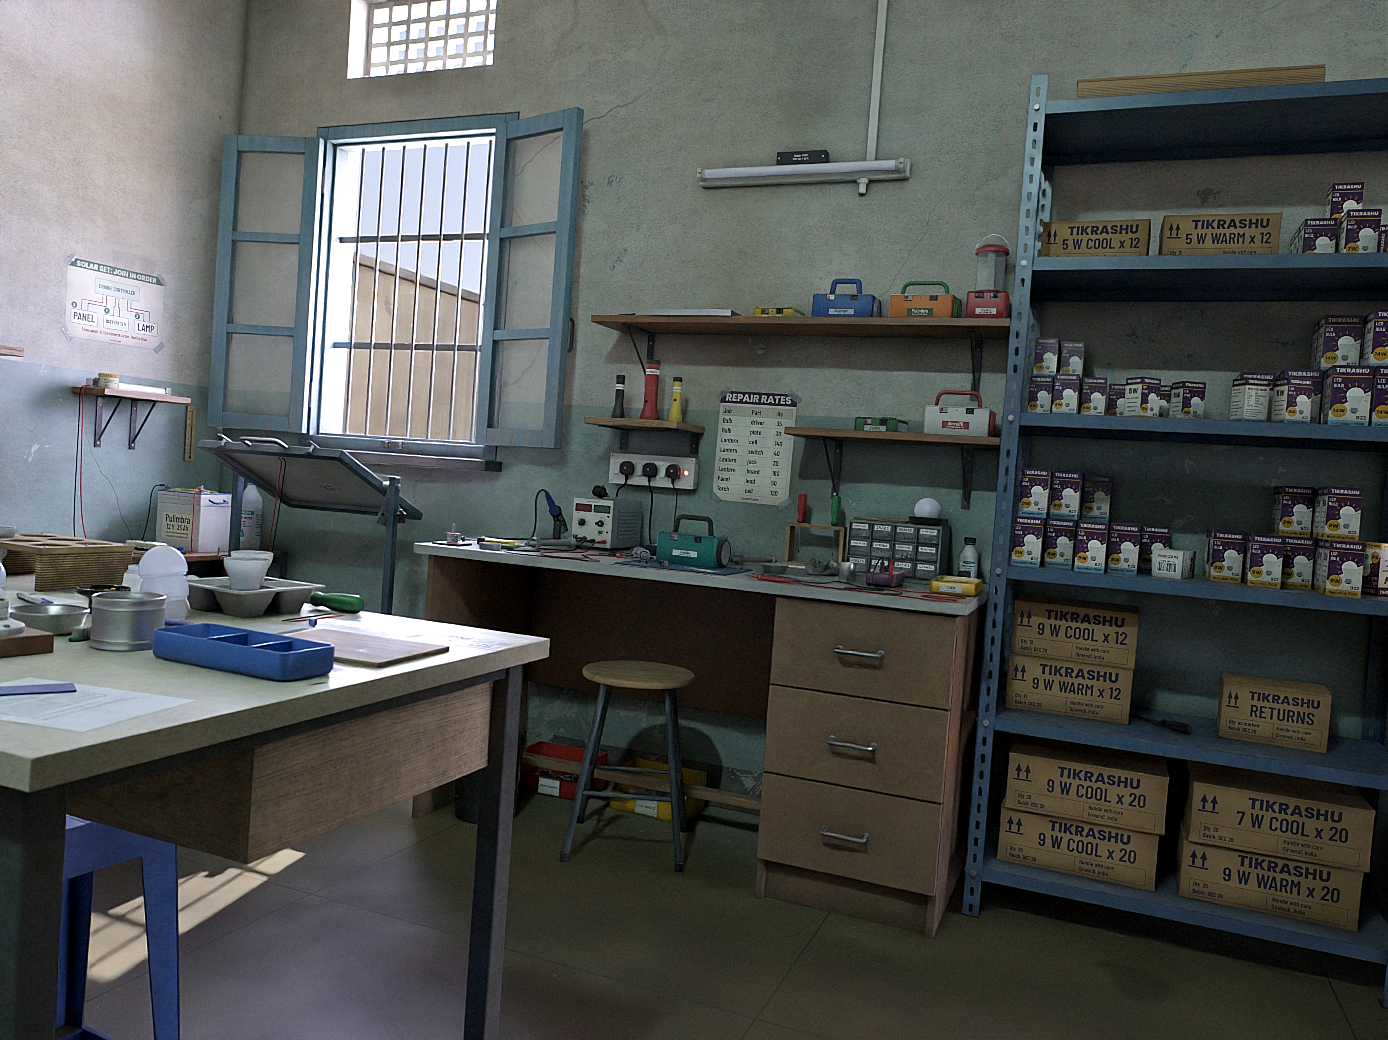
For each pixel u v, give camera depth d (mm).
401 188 3659
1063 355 2618
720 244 3127
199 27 3655
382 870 2470
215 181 3771
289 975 1945
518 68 3395
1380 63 2482
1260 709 2360
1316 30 2532
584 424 3305
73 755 750
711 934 2253
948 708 2275
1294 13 2550
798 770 2405
